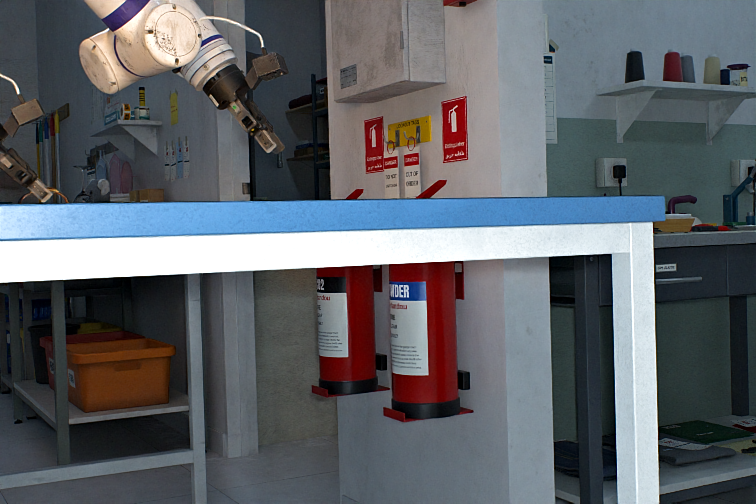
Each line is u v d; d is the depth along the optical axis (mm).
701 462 2565
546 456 2086
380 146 2475
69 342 4236
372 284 2445
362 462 2632
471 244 1004
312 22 7870
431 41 2177
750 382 3281
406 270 2069
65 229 811
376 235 954
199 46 1548
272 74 1706
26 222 798
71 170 5933
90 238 832
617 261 1122
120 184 4758
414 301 2064
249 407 3629
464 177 2146
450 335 2089
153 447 3812
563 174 2892
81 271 827
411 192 2298
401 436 2437
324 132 7897
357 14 2327
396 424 2458
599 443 2248
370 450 2588
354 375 2402
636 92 2910
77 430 4193
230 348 3592
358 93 2338
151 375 3659
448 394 2083
